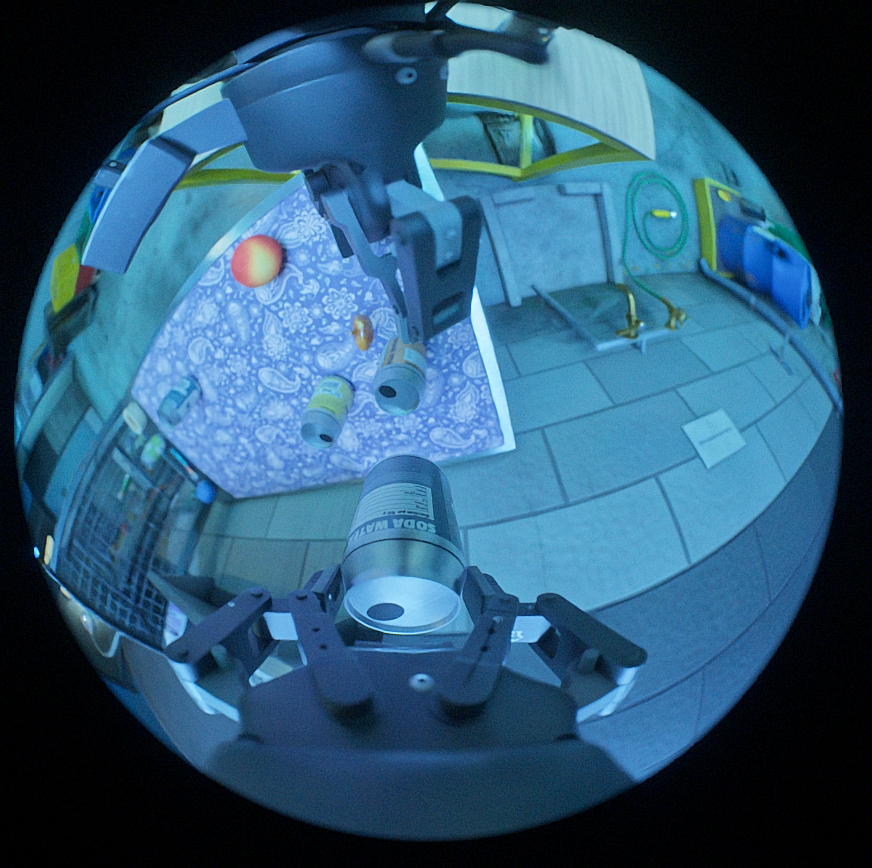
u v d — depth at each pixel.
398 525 0.114
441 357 0.397
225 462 0.619
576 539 0.372
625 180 0.583
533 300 1.033
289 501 0.704
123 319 0.917
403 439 0.525
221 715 0.183
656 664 0.151
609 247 0.797
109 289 0.679
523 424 0.593
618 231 0.787
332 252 0.282
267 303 0.324
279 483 0.670
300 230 0.255
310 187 0.075
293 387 0.436
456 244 0.065
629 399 0.509
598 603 0.280
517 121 0.509
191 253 0.805
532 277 1.002
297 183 0.207
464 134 0.586
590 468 0.449
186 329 0.331
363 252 0.088
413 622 0.111
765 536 0.130
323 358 0.397
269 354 0.387
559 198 0.727
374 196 0.061
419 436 0.518
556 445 0.518
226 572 0.575
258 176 0.399
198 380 0.415
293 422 0.498
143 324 1.011
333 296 0.326
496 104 0.158
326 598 0.089
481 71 0.099
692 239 0.650
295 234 0.258
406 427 0.502
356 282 0.314
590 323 0.771
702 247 0.639
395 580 0.098
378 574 0.093
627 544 0.321
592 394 0.568
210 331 0.343
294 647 0.245
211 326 0.337
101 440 0.380
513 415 0.624
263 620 0.067
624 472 0.408
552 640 0.074
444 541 0.113
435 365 0.407
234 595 0.504
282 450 0.563
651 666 0.154
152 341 0.332
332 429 0.351
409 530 0.111
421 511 0.126
